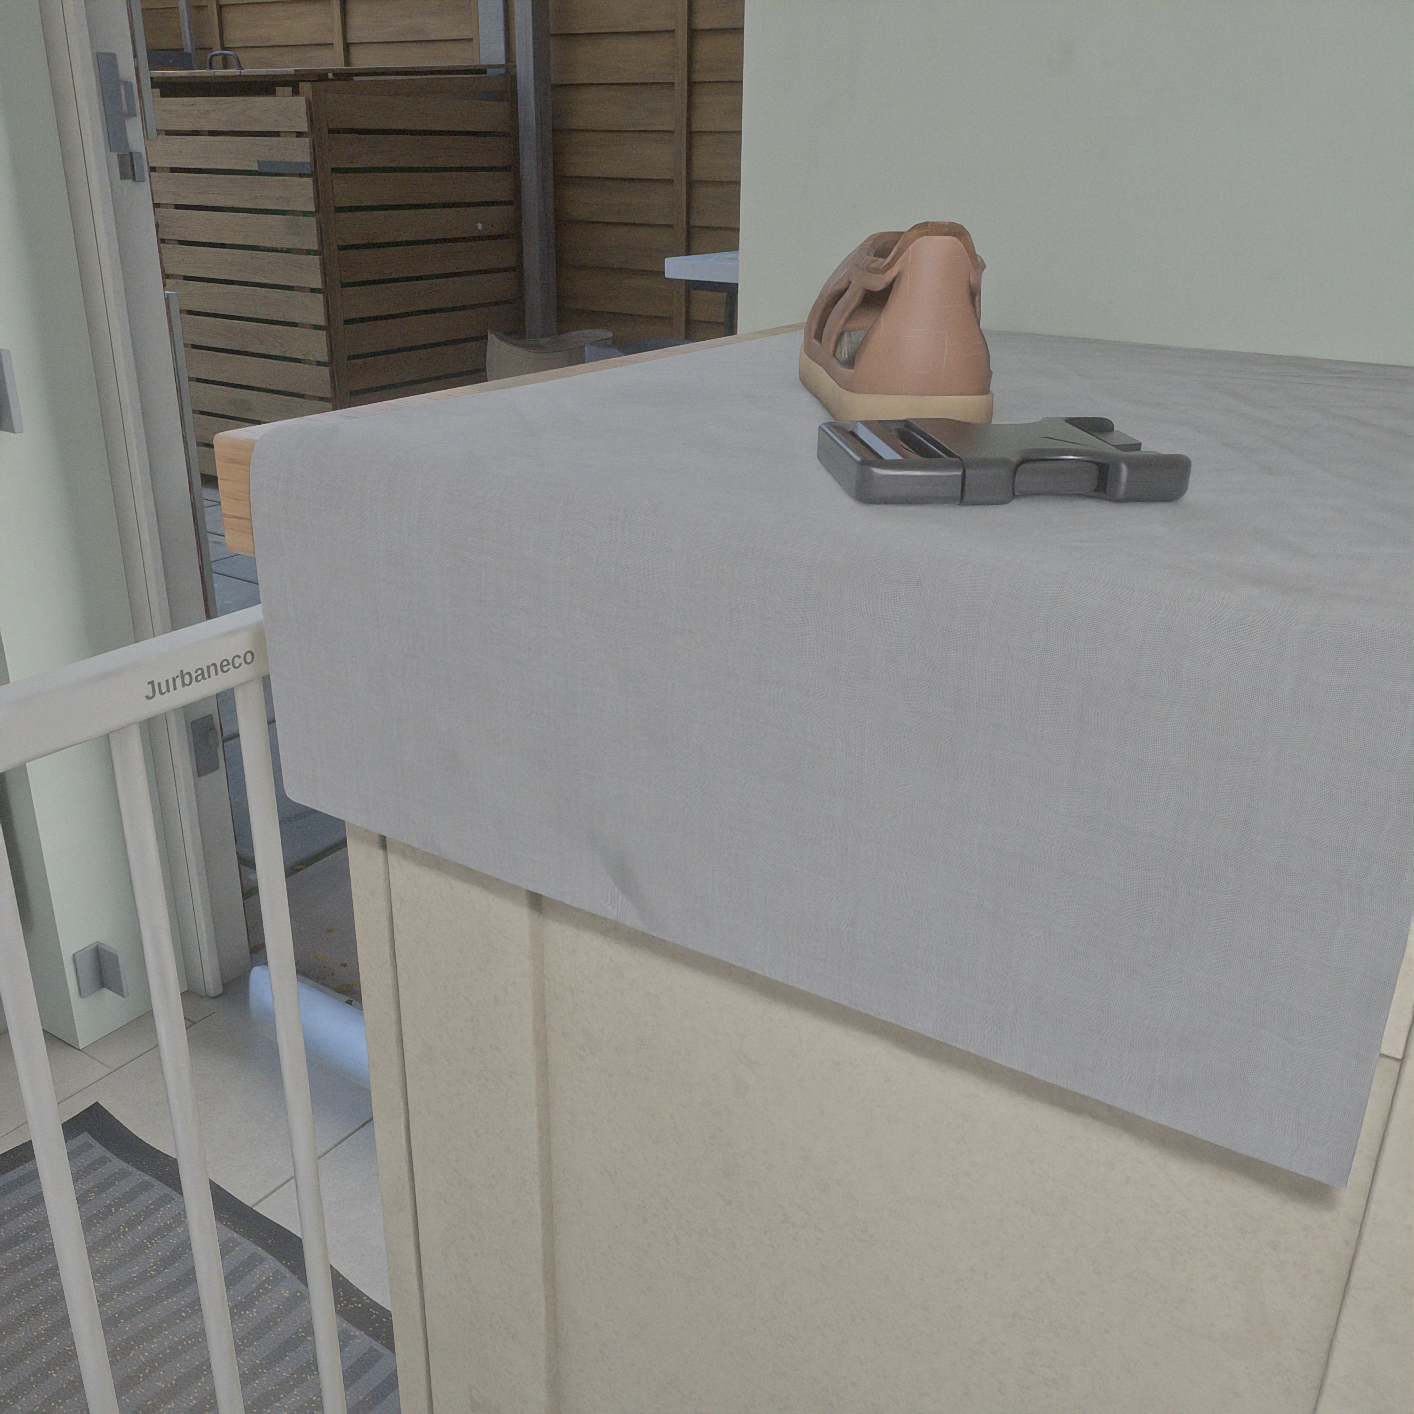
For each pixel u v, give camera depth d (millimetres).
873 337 429
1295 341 654
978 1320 441
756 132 774
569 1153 530
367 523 404
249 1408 1144
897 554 317
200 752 1605
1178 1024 308
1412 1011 325
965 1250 434
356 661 425
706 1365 524
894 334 424
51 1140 550
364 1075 1554
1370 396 533
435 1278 596
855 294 448
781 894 360
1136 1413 417
